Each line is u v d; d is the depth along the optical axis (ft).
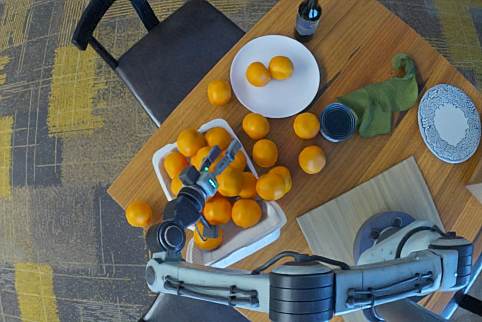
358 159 2.596
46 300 4.700
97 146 5.094
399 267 1.204
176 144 2.512
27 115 5.188
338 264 1.195
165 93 3.624
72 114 5.178
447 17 5.446
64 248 4.845
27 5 5.562
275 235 1.891
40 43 5.404
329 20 2.779
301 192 2.561
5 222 4.898
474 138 2.565
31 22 5.488
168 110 3.596
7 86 5.284
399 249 1.867
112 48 5.348
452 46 5.349
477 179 2.413
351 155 2.601
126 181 2.578
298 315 0.998
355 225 2.490
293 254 1.146
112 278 4.781
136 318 4.686
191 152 2.353
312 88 2.641
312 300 1.009
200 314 3.270
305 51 2.680
